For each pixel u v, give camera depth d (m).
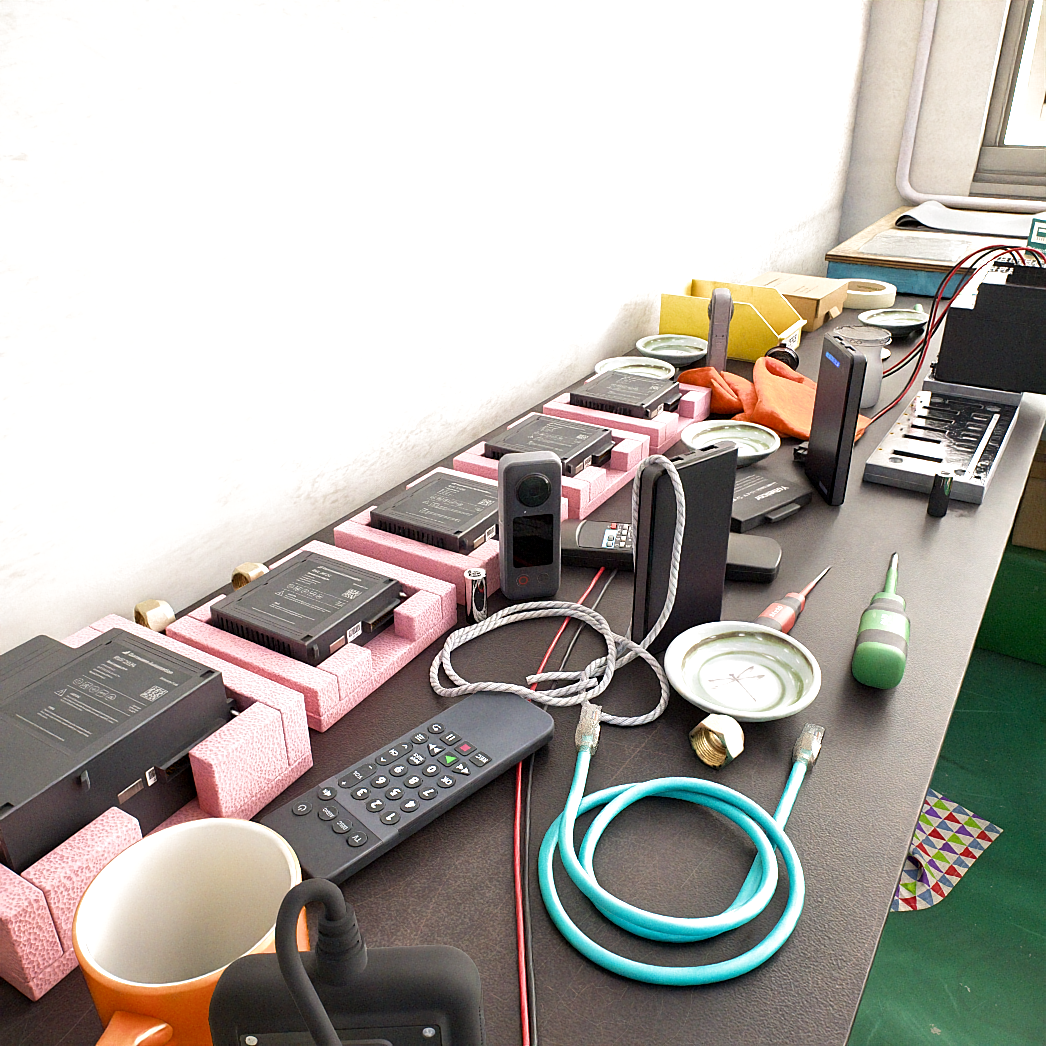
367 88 0.766
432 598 0.649
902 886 1.402
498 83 0.917
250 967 0.280
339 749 0.559
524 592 0.703
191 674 0.498
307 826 0.475
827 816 0.508
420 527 0.722
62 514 0.618
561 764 0.546
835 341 0.825
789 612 0.657
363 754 0.555
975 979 1.264
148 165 0.612
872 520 0.822
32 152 0.545
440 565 0.697
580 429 0.900
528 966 0.423
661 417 0.960
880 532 0.802
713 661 0.618
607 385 1.015
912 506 0.846
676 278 1.416
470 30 0.861
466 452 0.882
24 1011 0.408
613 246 1.212
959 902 1.377
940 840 1.483
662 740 0.564
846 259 1.600
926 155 2.037
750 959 0.420
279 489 0.787
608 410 0.979
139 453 0.658
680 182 1.346
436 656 0.635
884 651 0.587
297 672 0.573
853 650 0.646
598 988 0.416
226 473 0.732
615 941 0.438
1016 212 1.977
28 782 0.426
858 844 0.490
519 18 0.922
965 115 1.970
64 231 0.573
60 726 0.460
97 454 0.630
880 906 0.455
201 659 0.552
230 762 0.484
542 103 0.992
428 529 0.718
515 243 1.011
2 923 0.390
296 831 0.472
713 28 1.319
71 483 0.618
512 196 0.984
